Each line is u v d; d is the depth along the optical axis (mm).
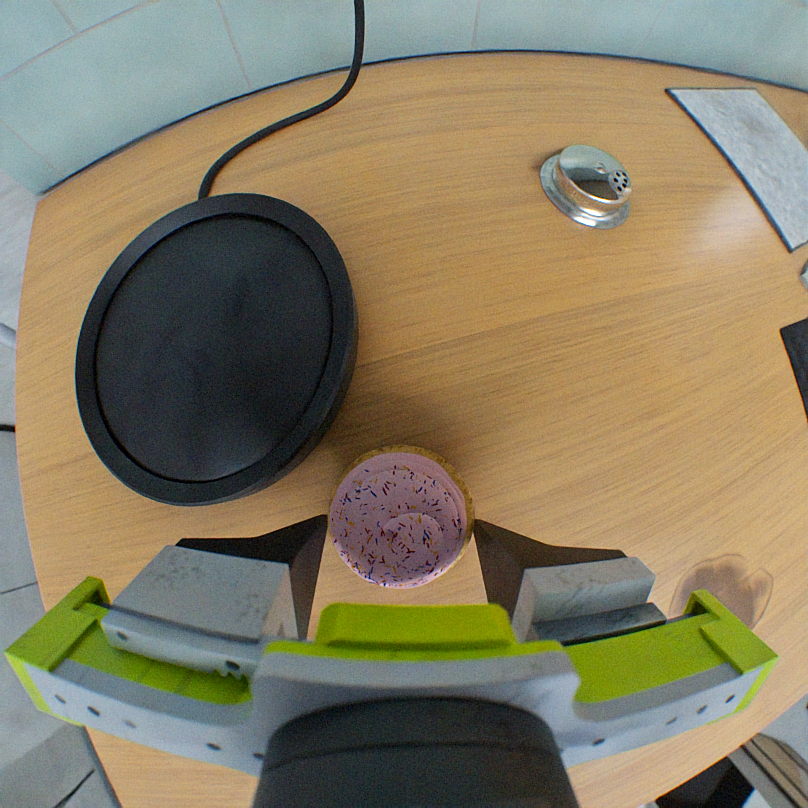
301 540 110
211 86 213
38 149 183
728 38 225
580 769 149
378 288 201
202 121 229
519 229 210
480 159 221
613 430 189
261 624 64
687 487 184
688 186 226
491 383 193
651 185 223
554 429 189
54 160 200
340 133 224
